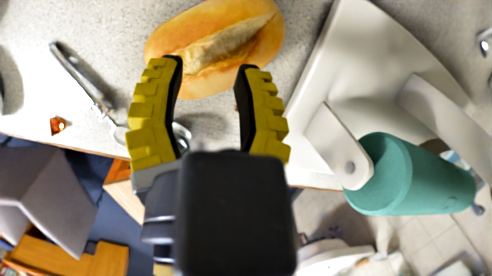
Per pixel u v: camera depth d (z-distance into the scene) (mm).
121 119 233
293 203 1764
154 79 97
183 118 234
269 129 89
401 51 151
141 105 87
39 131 240
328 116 182
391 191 123
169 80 100
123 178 512
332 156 168
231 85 160
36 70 185
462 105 183
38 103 212
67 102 214
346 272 982
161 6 157
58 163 995
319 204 1419
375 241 861
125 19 162
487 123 226
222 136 251
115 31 168
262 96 100
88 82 200
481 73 162
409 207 122
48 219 869
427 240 575
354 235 1020
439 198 125
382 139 140
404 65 160
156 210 59
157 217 57
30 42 163
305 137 216
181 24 130
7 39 156
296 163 253
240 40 127
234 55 134
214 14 123
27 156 920
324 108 189
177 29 131
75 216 1118
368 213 142
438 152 173
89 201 1312
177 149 80
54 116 226
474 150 94
